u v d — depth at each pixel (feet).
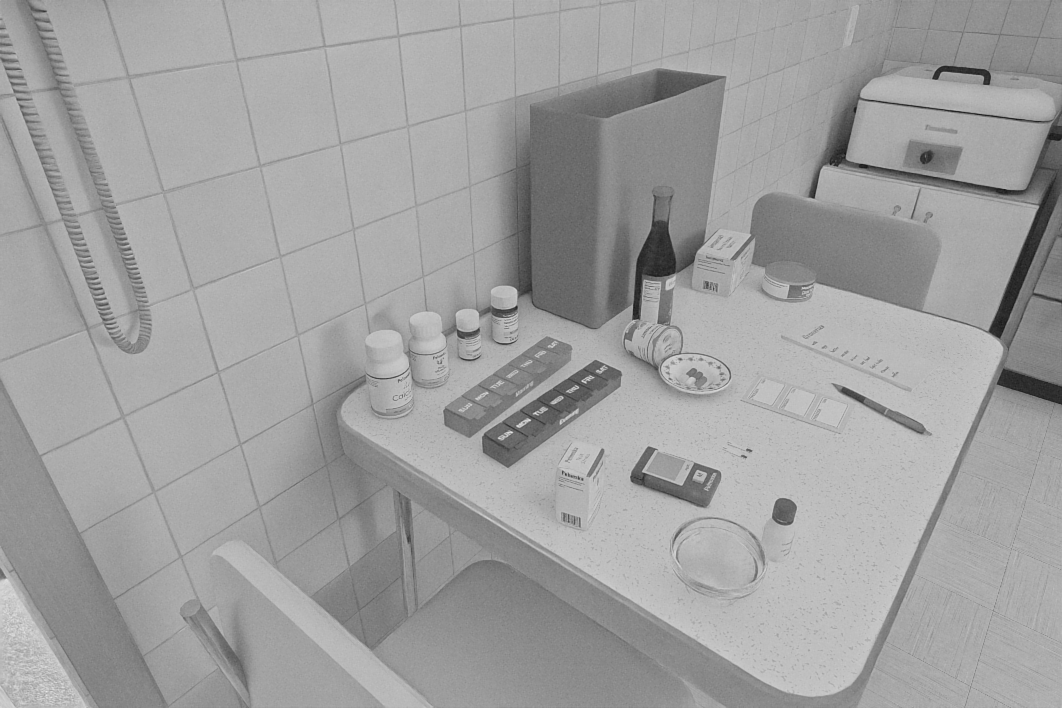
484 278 3.746
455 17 2.991
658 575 2.251
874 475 2.645
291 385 2.965
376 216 3.018
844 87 7.457
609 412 2.998
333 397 3.177
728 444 2.805
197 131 2.302
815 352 3.397
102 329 2.277
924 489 2.577
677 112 3.466
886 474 2.649
